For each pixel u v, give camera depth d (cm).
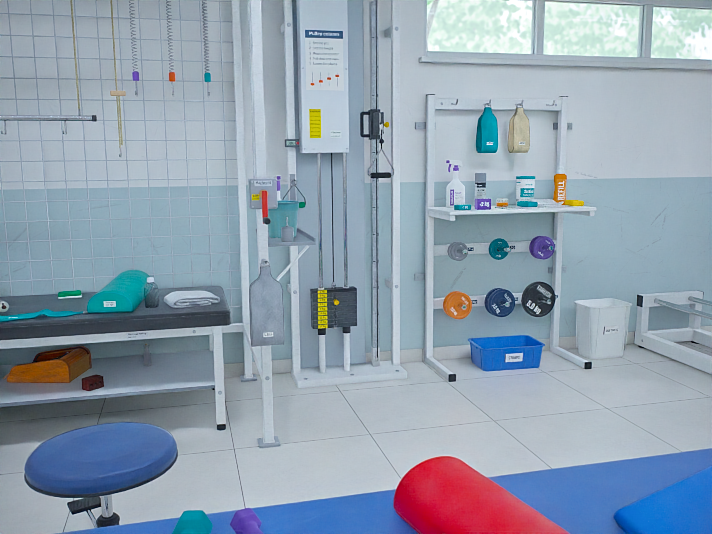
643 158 431.3
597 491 147.1
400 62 384.4
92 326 288.4
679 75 428.6
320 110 357.0
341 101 359.0
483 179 390.8
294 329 376.2
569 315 435.3
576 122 416.3
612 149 425.0
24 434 308.6
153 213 364.3
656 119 429.3
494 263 417.1
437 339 415.5
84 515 237.2
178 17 352.7
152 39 344.7
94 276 361.8
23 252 351.6
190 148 363.9
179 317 296.3
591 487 148.9
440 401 345.4
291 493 251.4
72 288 360.0
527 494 146.2
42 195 349.7
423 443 294.5
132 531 133.1
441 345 416.8
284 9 349.7
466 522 120.7
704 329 461.2
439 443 294.3
